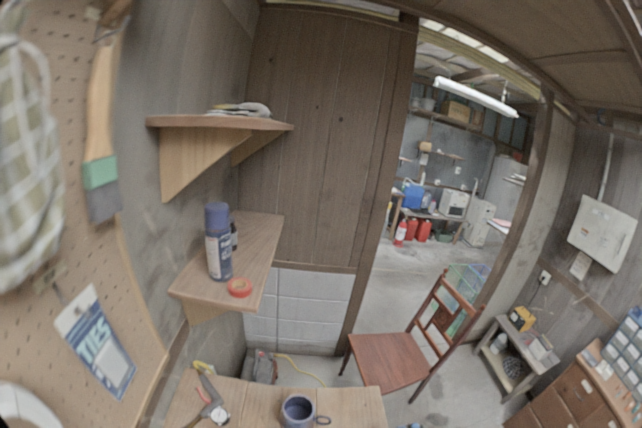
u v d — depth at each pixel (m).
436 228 4.104
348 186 1.009
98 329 0.158
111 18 0.118
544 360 0.841
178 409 0.349
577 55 0.388
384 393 0.822
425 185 3.782
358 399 0.498
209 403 0.391
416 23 0.750
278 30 0.748
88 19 0.089
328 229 1.078
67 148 0.135
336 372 1.321
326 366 1.361
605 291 0.616
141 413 0.206
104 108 0.157
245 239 0.746
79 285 0.161
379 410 0.463
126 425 0.156
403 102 0.886
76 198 0.161
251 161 0.942
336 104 0.881
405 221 3.264
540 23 0.387
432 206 3.605
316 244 1.102
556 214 1.159
